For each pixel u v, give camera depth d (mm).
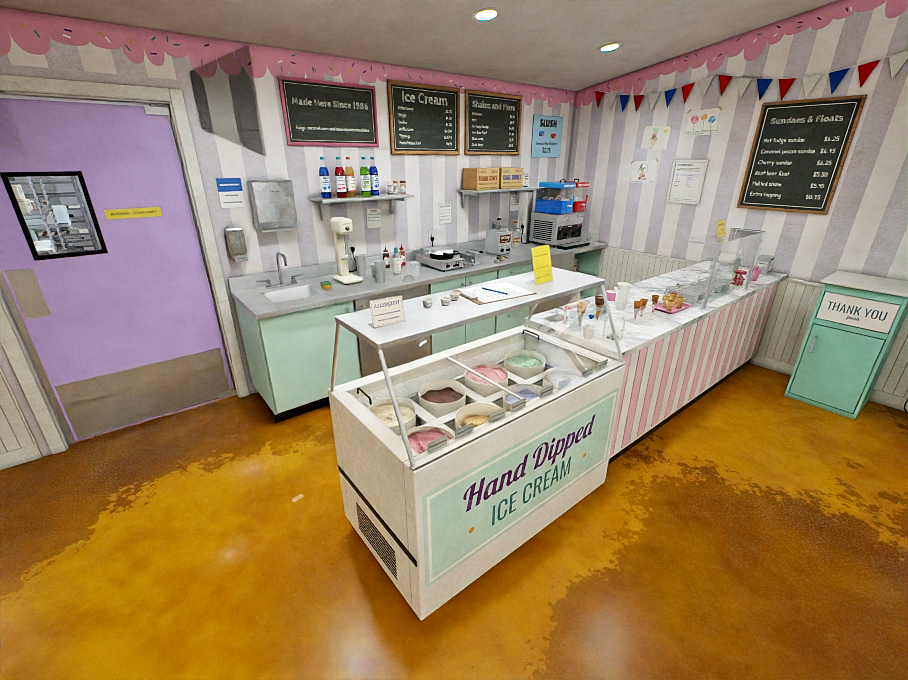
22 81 2254
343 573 2033
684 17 3103
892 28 2916
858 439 3009
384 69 3427
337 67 3205
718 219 4035
